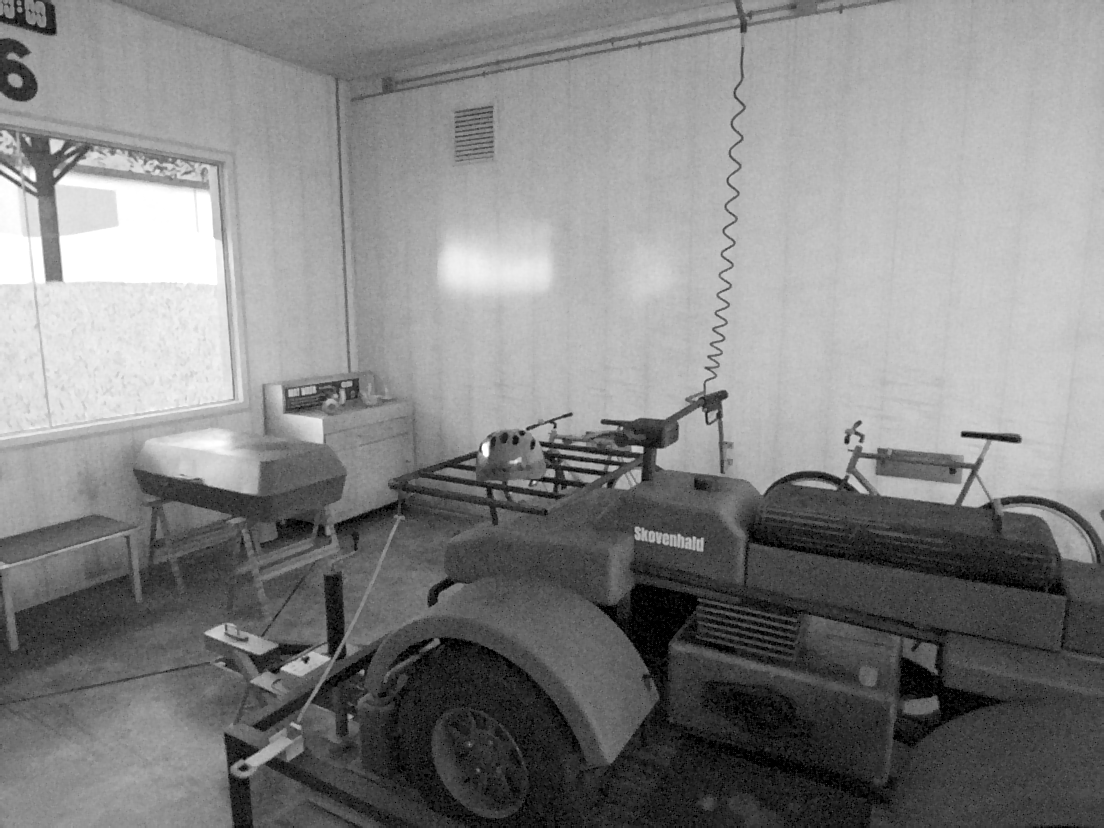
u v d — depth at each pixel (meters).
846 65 4.001
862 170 4.040
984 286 3.822
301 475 3.886
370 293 6.062
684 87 4.478
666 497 1.728
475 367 5.616
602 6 4.345
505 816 1.597
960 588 1.426
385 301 5.989
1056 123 3.559
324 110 5.688
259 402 5.372
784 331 4.388
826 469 4.380
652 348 4.843
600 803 1.640
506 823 1.600
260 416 5.390
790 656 1.648
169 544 4.217
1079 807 1.016
